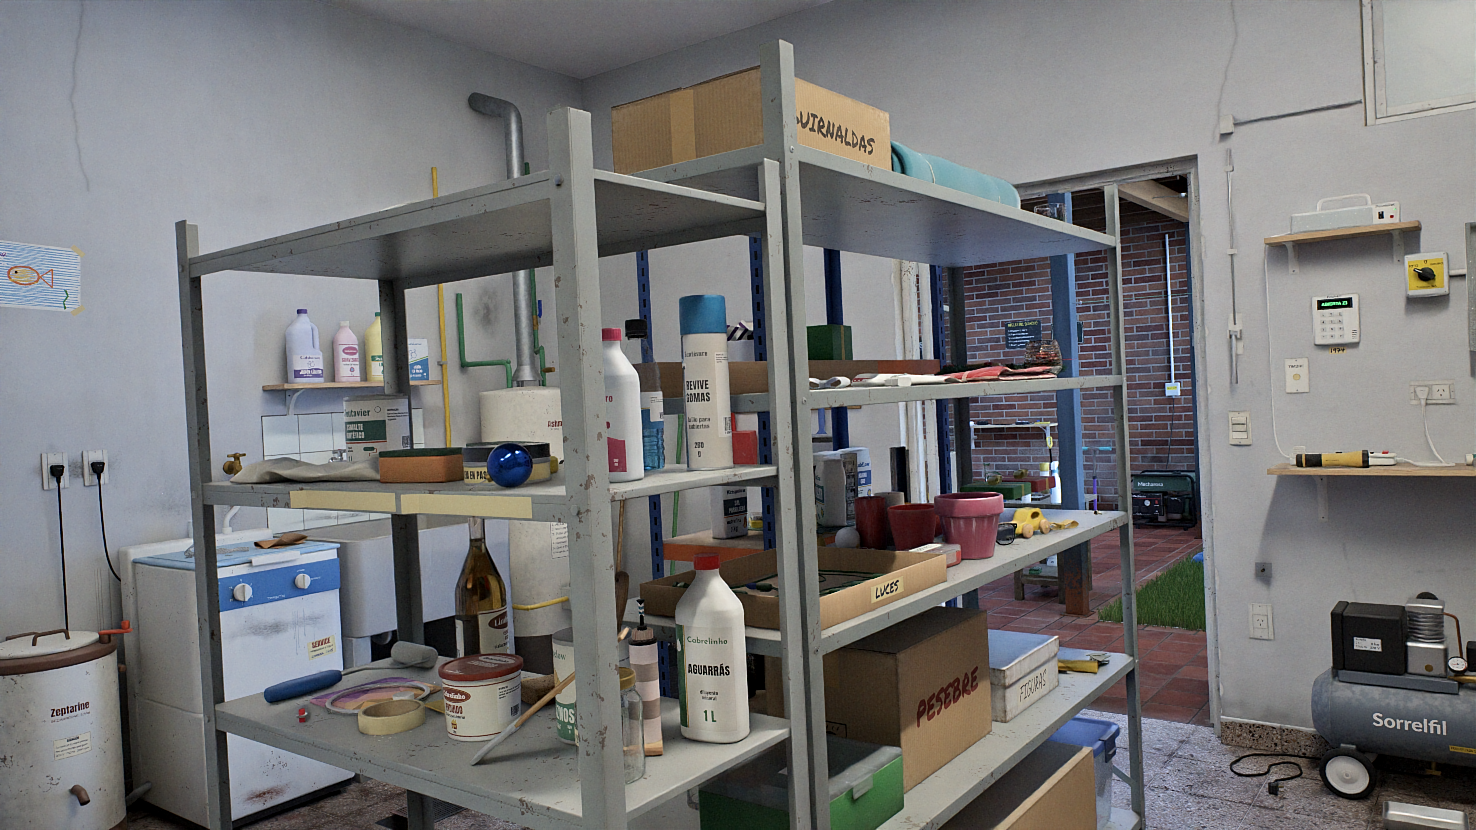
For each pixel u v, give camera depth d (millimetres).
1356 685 3117
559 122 1121
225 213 3832
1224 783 3250
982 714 2148
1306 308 3394
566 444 1135
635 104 1720
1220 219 3539
